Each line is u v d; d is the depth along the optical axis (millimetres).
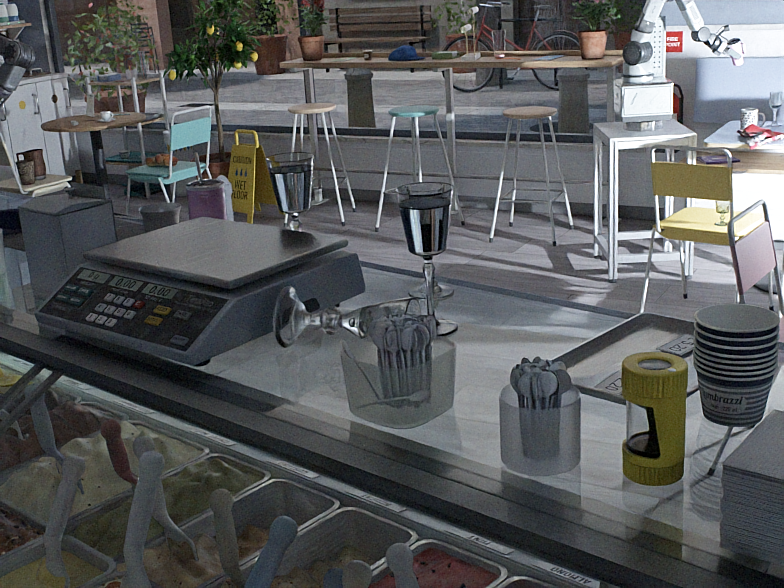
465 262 5912
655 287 5296
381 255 6149
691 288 5248
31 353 1475
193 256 1491
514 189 6474
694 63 6151
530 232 6437
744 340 1065
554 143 6243
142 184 8356
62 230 1618
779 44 5899
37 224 1645
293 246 1510
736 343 1070
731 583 845
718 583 846
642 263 5695
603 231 6359
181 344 1333
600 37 6138
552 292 5318
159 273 1453
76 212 1633
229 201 6891
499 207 7032
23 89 8084
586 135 6655
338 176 7576
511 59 6447
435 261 5966
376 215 7084
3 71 4738
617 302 5114
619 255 5376
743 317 1137
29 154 6439
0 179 7978
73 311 1481
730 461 874
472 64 6466
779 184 5636
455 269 5795
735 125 5280
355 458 1092
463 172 7084
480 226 6645
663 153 6394
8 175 8040
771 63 5899
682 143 5179
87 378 1390
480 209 7071
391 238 6497
